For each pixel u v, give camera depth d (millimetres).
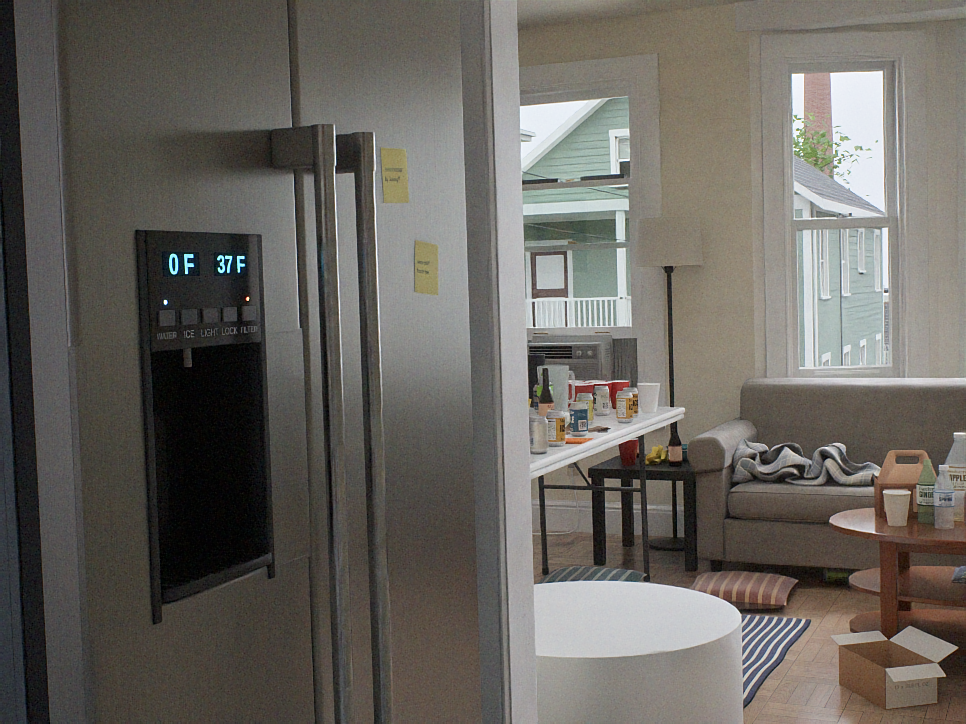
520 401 2807
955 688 4048
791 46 6248
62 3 1219
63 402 1240
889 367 6387
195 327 1395
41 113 1229
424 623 1900
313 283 1623
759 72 6272
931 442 5716
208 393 1544
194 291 1394
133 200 1309
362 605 1732
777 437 5992
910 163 6288
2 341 1264
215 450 1545
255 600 1503
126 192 1299
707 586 5133
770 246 6300
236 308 1460
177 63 1376
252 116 1503
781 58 6244
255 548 1530
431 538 1923
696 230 6164
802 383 6014
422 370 1899
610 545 6391
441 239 1960
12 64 1239
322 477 1641
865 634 4190
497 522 2717
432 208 1932
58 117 1222
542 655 3150
